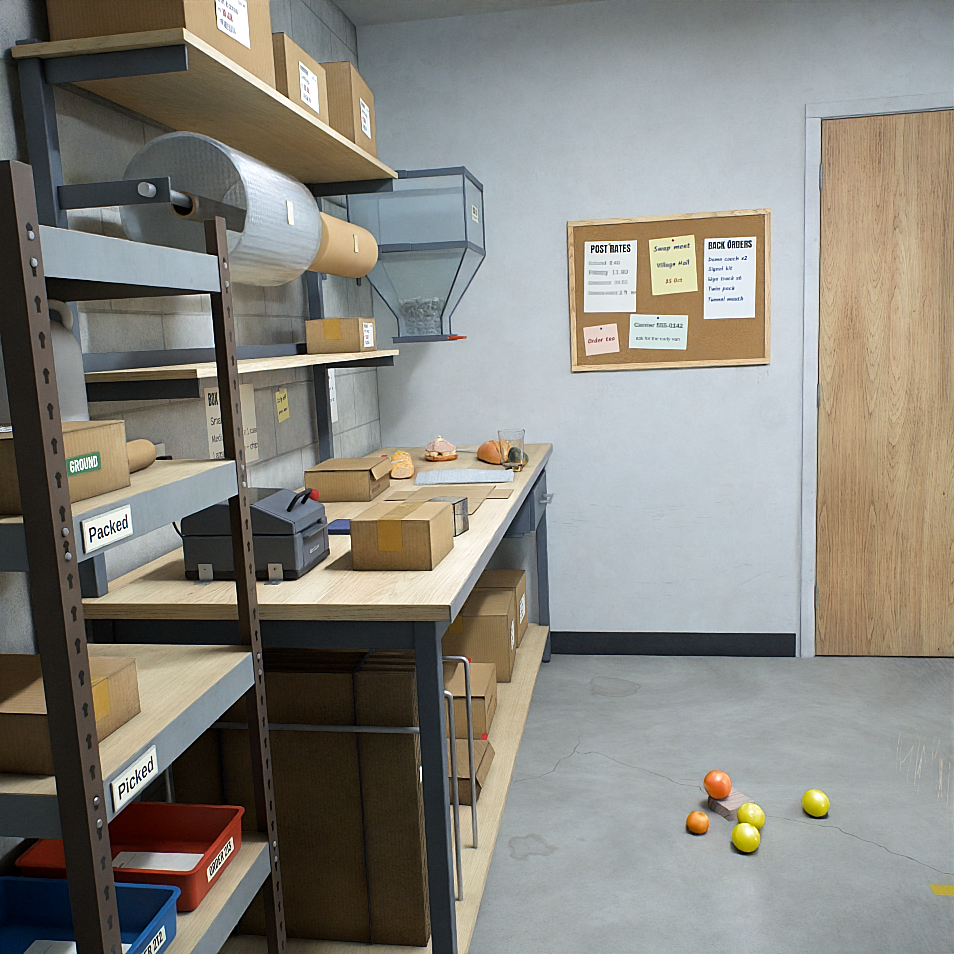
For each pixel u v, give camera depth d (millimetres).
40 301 983
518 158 3566
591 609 3807
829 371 3509
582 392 3671
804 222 3428
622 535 3737
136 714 1276
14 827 1072
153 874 1372
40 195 1563
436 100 3581
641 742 3004
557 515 3767
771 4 3337
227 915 1410
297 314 2881
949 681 3385
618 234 3542
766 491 3616
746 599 3697
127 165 1907
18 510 1055
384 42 3578
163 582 1759
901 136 3339
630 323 3587
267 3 1853
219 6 1654
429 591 1612
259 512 1716
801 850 2350
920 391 3467
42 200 1564
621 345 3607
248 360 2152
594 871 2301
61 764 1046
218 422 2306
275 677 1760
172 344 2082
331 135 2210
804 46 3341
